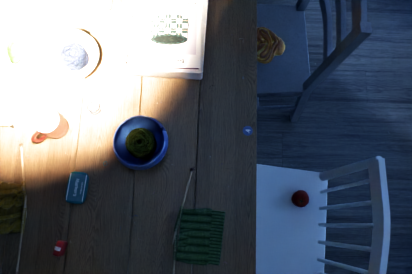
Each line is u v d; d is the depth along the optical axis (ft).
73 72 4.168
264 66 5.258
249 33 4.311
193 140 4.025
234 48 4.269
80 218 3.839
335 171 4.445
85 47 4.223
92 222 3.830
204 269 3.725
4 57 4.250
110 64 4.227
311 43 6.967
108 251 3.765
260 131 6.583
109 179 3.931
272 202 4.829
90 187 3.912
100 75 4.197
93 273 3.716
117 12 4.376
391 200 6.305
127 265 3.737
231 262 3.739
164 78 4.187
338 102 6.703
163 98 4.133
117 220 3.835
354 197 6.318
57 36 4.043
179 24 4.309
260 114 6.654
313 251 4.689
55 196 3.891
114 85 4.169
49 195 3.893
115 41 4.291
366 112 6.660
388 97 6.724
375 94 6.737
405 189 6.346
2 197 3.859
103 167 3.960
